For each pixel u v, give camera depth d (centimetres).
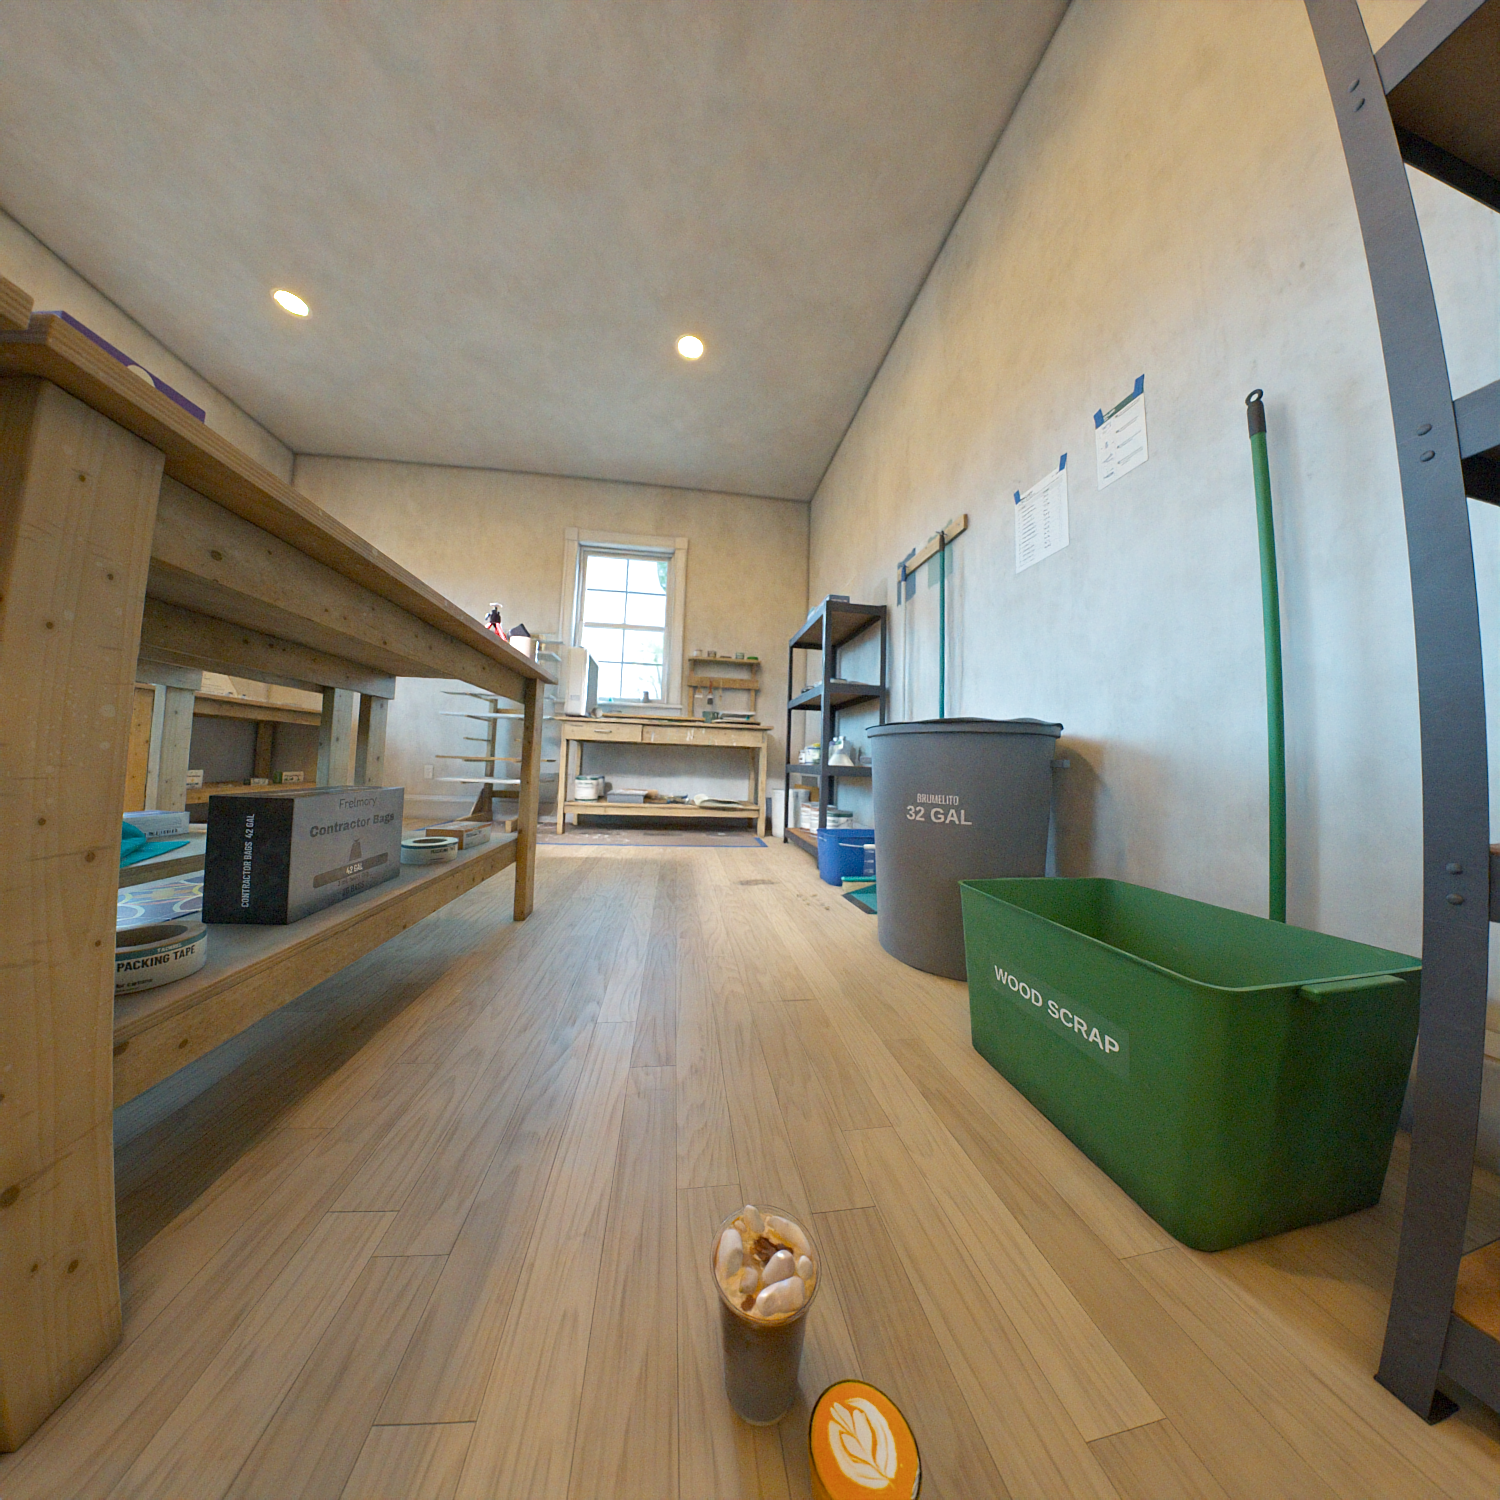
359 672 132.1
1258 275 82.8
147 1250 40.7
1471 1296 29.5
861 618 261.9
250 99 149.2
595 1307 40.3
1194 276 94.9
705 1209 51.0
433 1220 47.7
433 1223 47.3
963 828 111.3
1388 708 66.1
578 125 161.6
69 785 31.8
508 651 111.6
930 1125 64.6
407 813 354.5
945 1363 36.4
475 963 111.9
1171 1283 42.0
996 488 162.4
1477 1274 31.0
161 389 36.6
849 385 281.6
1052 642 135.4
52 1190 29.6
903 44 137.2
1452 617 33.1
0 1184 26.7
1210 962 72.6
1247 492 86.1
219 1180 49.5
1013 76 142.5
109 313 223.7
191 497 42.9
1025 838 110.3
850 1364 36.4
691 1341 37.9
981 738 110.0
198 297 225.1
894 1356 37.0
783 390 287.9
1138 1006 51.9
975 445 175.1
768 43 138.8
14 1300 26.4
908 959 119.9
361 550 58.1
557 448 349.9
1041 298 141.0
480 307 235.9
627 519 390.3
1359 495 69.7
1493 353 54.3
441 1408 32.1
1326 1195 46.7
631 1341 37.7
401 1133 59.2
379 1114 62.2
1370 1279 40.1
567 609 378.6
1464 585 32.5
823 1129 63.7
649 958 119.7
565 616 378.0
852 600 300.9
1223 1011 44.1
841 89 149.5
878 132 160.9
